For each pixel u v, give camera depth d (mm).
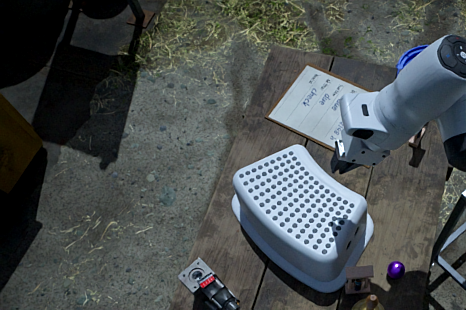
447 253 1897
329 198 925
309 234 896
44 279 1859
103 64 2259
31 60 2269
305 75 1197
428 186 1083
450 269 1653
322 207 918
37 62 2265
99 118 2141
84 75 2235
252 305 980
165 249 1906
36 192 1998
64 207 1978
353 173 1096
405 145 1124
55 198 1991
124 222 1951
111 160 2064
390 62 2267
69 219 1957
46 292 1839
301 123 1142
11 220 1950
